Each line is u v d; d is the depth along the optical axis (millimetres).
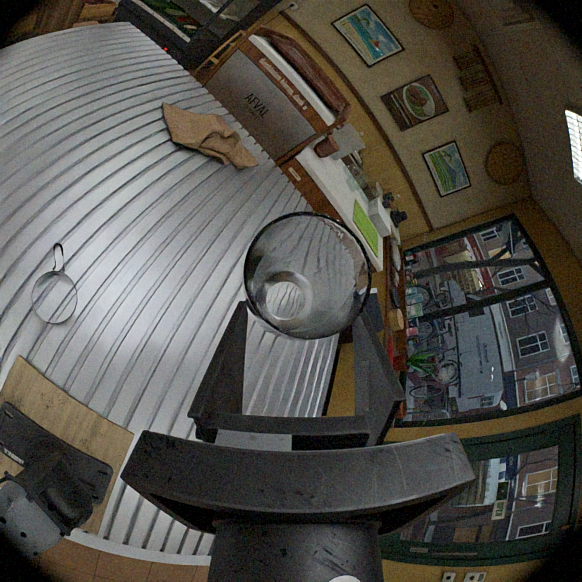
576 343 896
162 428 308
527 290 1520
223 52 1762
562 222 1277
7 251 178
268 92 677
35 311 197
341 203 990
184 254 430
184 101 503
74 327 259
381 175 2603
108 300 304
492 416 1204
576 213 962
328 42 1554
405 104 1847
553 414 793
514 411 1085
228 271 516
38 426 154
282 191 747
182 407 347
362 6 1110
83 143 294
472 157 1970
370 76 1743
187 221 464
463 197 2385
